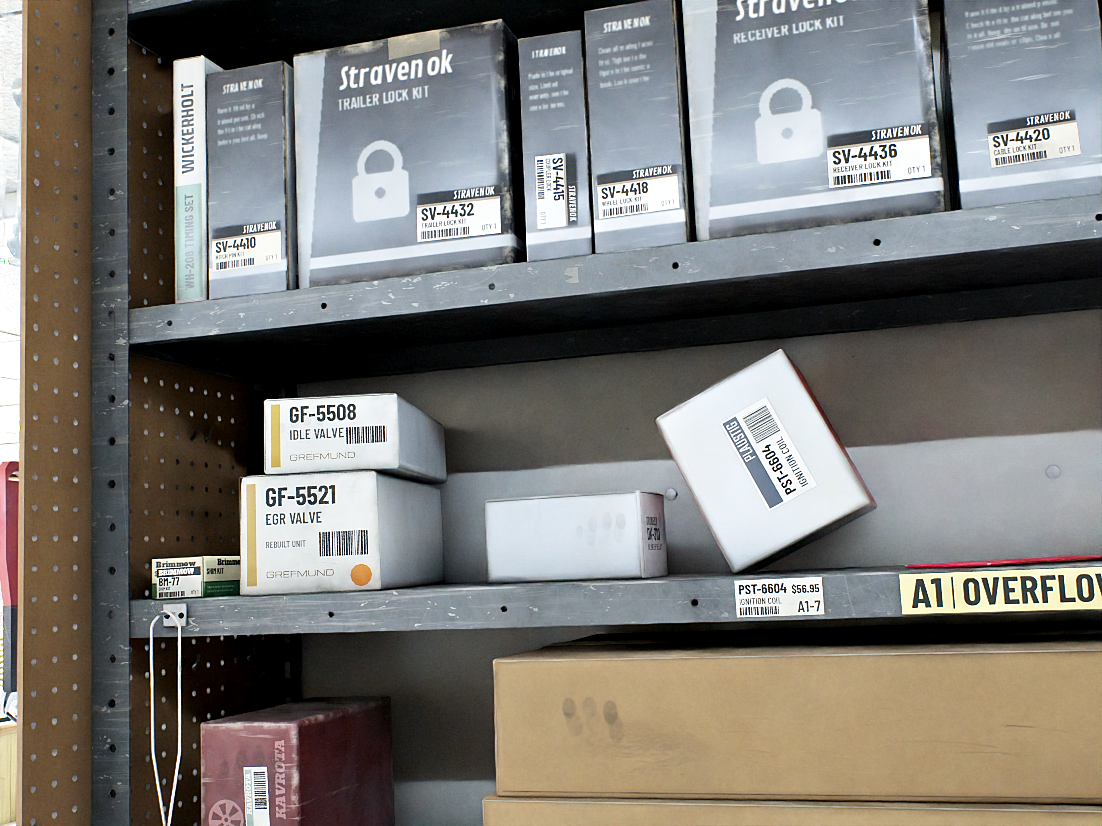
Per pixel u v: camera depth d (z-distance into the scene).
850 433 1.207
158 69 1.254
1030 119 0.919
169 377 1.231
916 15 0.945
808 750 0.890
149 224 1.219
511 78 1.068
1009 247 0.893
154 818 1.154
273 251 1.092
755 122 0.977
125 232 1.121
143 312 1.110
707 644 1.023
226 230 1.109
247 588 1.062
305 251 1.088
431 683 1.312
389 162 1.073
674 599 0.940
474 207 1.045
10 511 1.136
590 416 1.289
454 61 1.065
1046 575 0.859
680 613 0.937
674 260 0.966
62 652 1.052
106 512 1.097
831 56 0.963
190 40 1.278
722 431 1.045
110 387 1.109
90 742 1.077
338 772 1.100
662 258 0.969
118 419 1.103
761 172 0.971
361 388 1.372
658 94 1.000
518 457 1.308
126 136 1.131
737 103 0.983
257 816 1.032
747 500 1.032
